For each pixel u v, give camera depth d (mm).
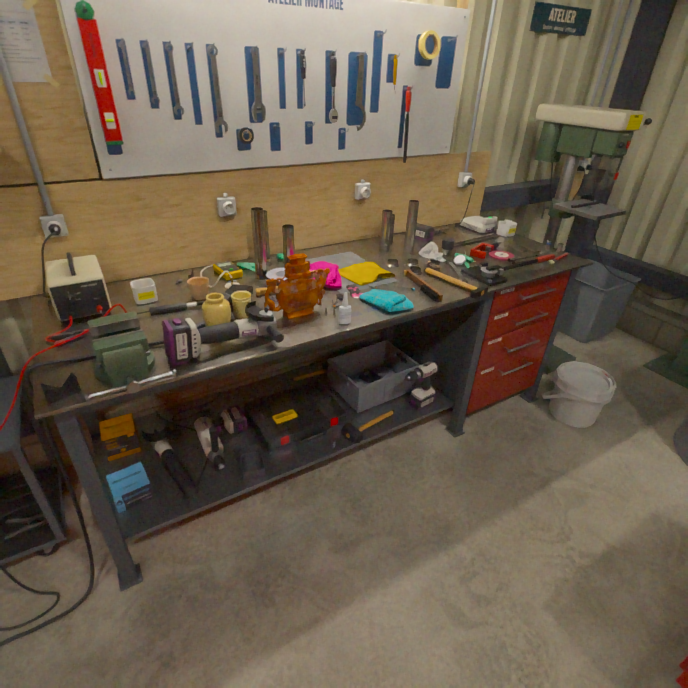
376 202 2338
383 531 1923
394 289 1882
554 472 2238
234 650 1517
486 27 2368
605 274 3443
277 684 1438
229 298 1640
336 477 2165
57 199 1616
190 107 1677
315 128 1962
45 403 1198
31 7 1351
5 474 2018
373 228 2409
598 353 3203
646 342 3358
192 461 1972
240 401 2329
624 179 3318
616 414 2636
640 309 3345
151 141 1664
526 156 2928
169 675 1449
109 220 1735
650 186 3182
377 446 2350
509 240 2473
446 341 2378
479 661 1513
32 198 1576
